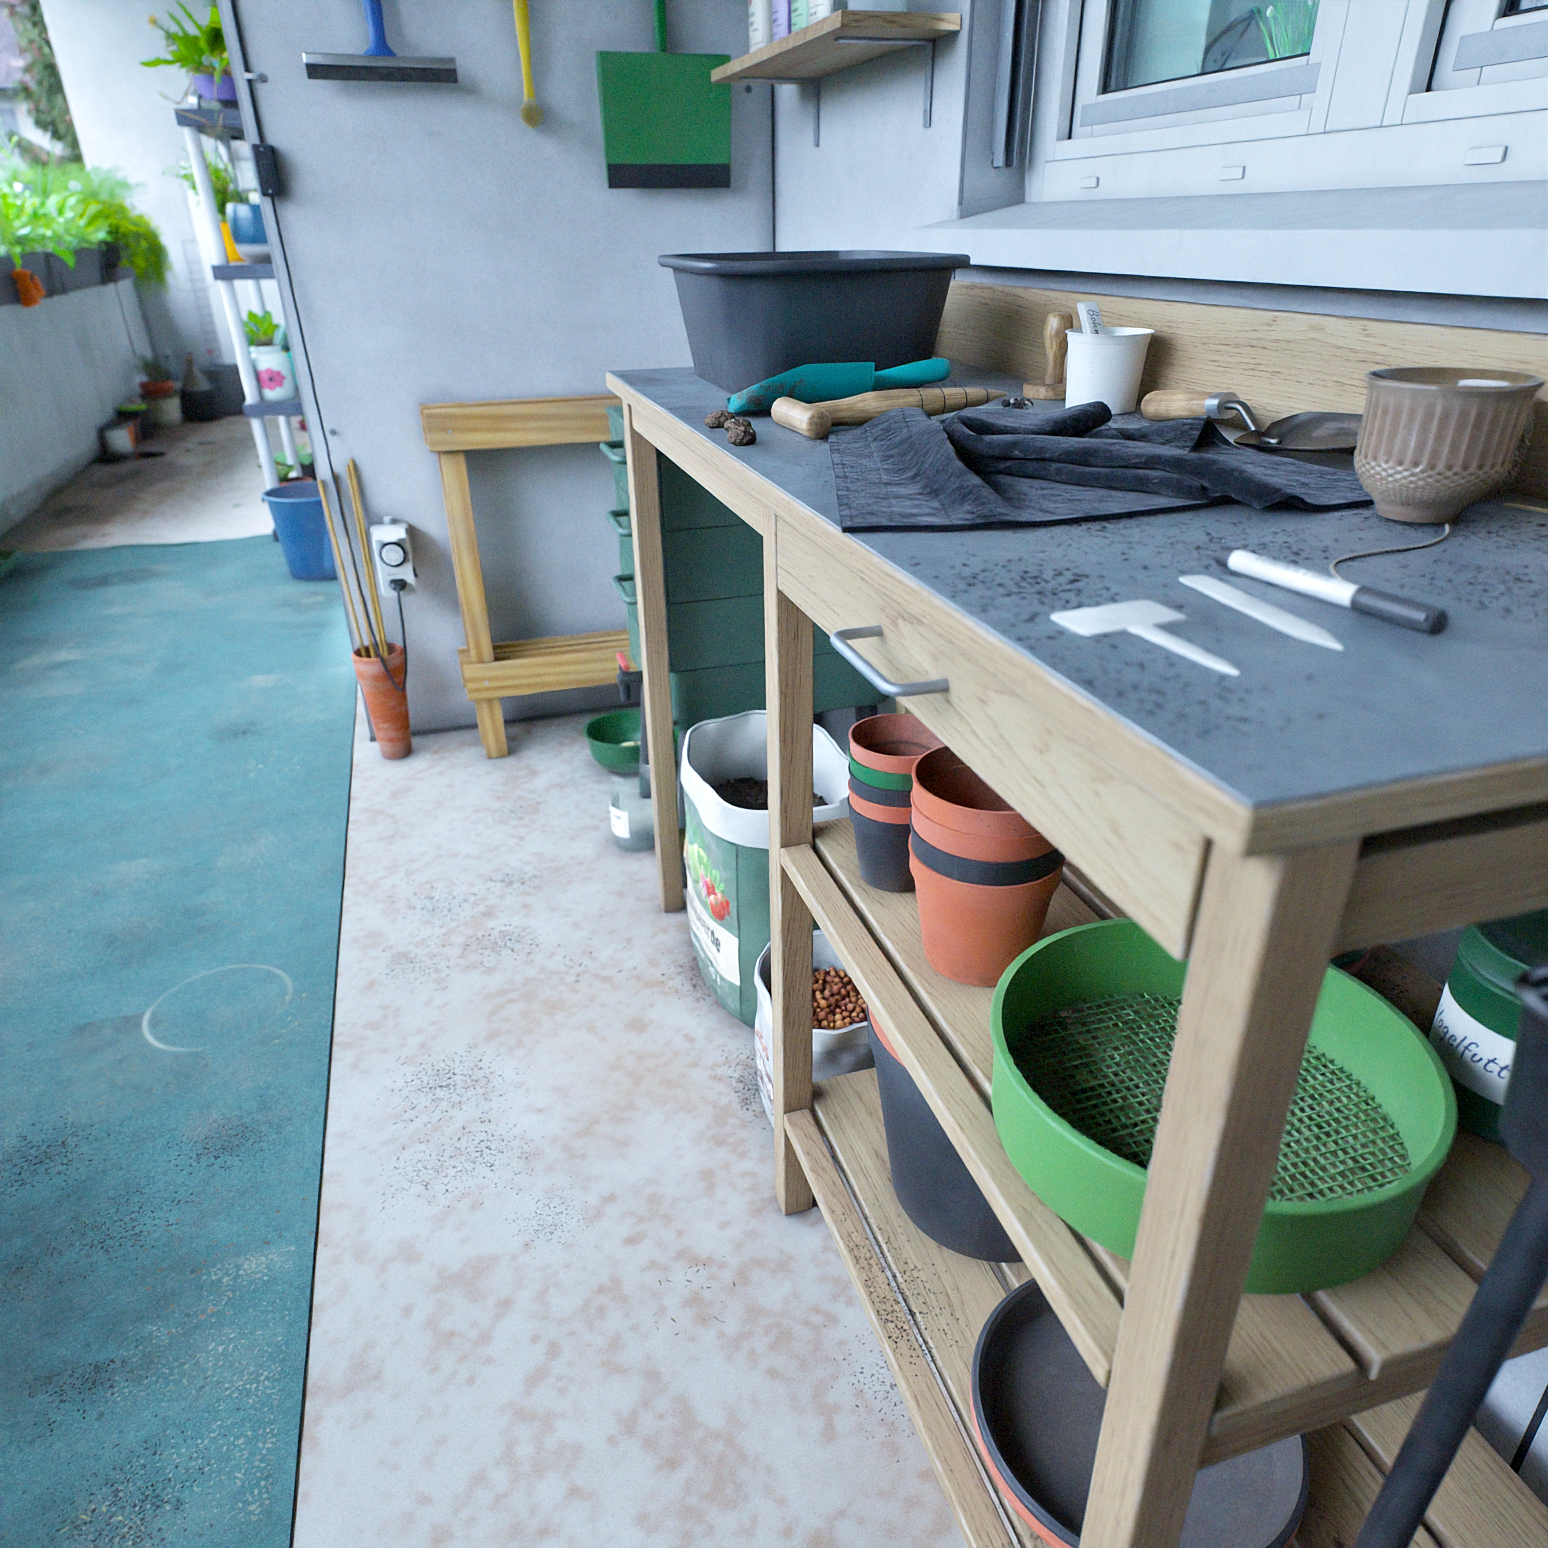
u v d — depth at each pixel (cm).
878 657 72.8
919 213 163.7
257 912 185.3
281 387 383.4
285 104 193.4
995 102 147.6
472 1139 139.3
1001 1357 92.3
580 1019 159.9
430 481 226.9
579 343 224.1
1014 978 75.8
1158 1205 49.9
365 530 224.6
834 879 102.1
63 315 533.5
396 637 238.6
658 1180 132.9
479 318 216.7
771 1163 135.1
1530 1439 92.3
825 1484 101.1
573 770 232.7
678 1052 153.3
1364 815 38.8
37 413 474.7
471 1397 109.0
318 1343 114.5
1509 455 65.9
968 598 57.6
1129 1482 56.6
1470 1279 61.8
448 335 216.4
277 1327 115.8
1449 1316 59.8
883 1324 97.3
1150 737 42.1
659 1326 115.5
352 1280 121.2
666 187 212.9
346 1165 135.9
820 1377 110.3
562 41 201.5
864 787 92.9
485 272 213.6
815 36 148.6
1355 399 88.3
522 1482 101.7
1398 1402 90.8
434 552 233.3
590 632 251.3
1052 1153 64.5
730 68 184.8
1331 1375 56.9
